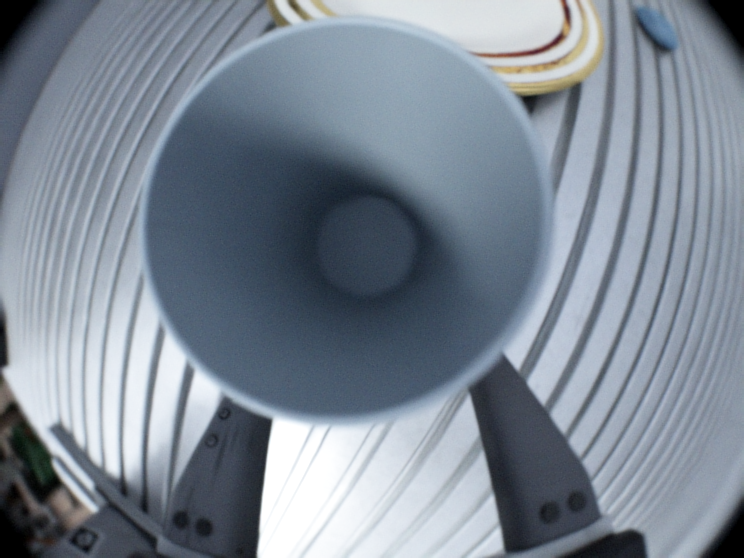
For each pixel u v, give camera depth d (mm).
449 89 52
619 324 154
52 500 1159
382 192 140
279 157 86
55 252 175
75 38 165
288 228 118
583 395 148
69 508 1114
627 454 147
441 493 166
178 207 55
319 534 164
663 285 145
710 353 139
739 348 134
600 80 138
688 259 142
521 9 132
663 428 146
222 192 70
